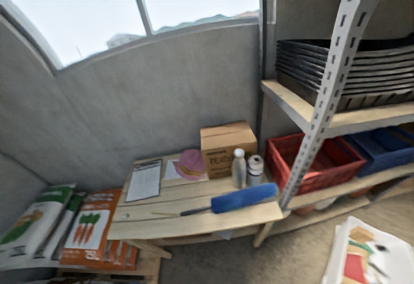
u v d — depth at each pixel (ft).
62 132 2.670
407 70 1.009
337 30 0.716
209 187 2.539
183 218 2.176
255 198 1.997
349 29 0.644
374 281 2.530
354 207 3.601
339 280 2.267
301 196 2.536
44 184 3.669
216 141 2.240
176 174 2.879
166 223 2.146
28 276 2.882
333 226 3.646
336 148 2.759
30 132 2.532
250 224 1.959
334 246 3.215
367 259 2.712
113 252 2.786
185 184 2.679
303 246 3.477
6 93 1.951
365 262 2.529
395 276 2.396
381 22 1.775
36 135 2.608
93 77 2.071
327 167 2.867
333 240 3.371
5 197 2.759
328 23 1.789
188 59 2.108
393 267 2.478
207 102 2.640
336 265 2.646
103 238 2.637
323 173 2.113
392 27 1.831
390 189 2.947
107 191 3.529
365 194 3.810
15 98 2.023
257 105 2.682
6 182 2.811
